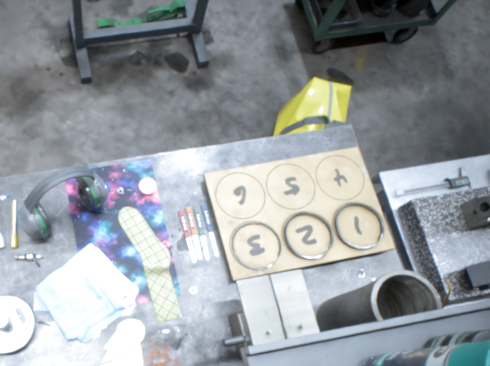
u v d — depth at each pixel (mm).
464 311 632
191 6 2389
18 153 2181
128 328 1078
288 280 972
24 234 1133
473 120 2344
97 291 1064
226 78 2342
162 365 1066
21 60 2315
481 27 2502
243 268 1104
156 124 2255
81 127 2232
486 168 1263
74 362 1059
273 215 1144
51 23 2381
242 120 2283
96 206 1103
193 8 2386
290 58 2392
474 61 2440
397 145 2286
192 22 2289
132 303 1087
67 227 1143
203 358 1074
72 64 2320
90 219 1149
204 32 2407
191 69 2347
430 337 637
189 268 1130
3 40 2340
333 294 1129
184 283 1119
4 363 1051
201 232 1150
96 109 2262
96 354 1066
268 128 2278
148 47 2369
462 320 646
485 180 1253
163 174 1192
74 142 2209
